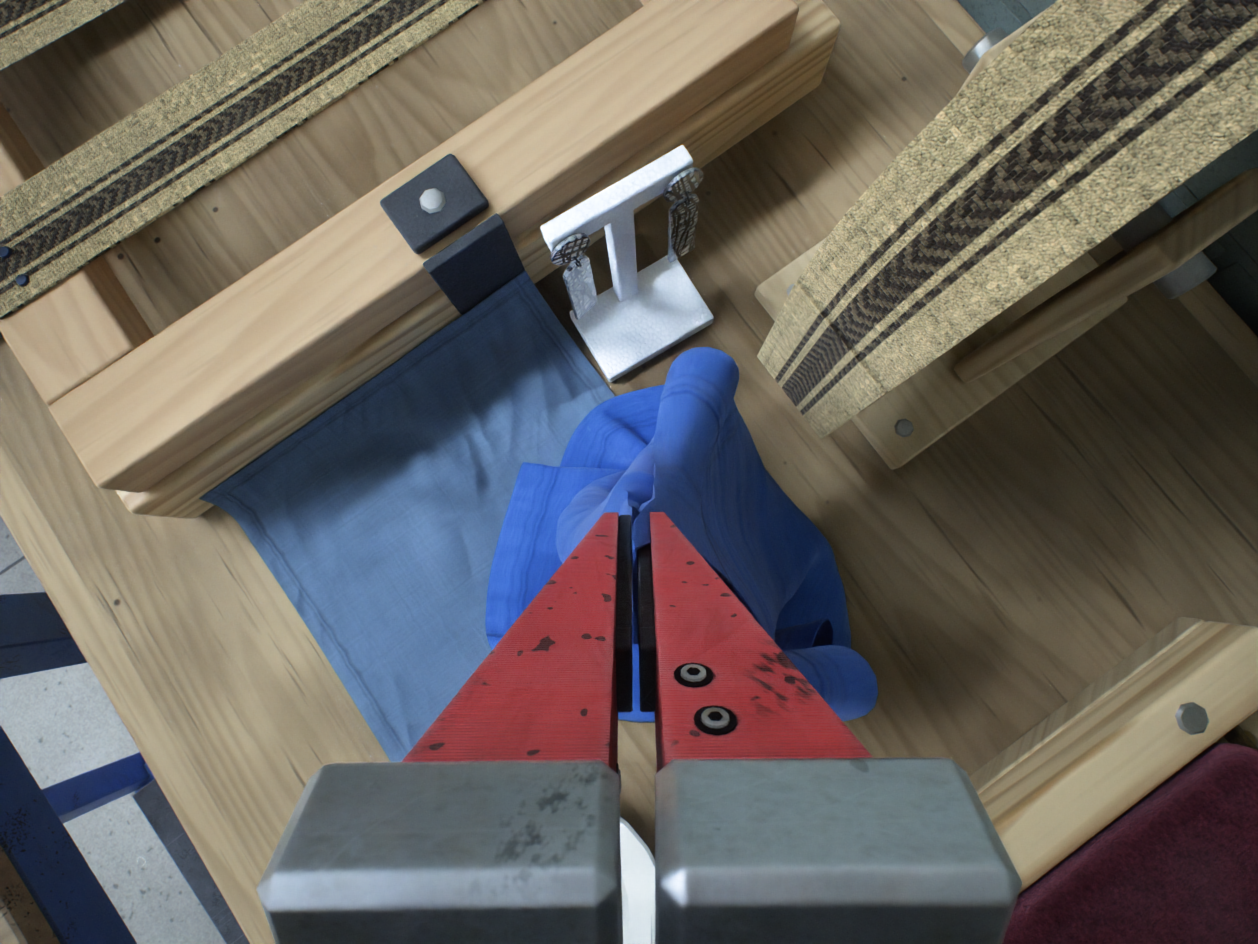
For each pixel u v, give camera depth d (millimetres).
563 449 389
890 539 378
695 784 56
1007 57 175
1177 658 336
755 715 69
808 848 51
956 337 207
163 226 415
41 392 322
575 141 330
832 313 248
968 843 51
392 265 325
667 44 335
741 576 231
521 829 52
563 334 393
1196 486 377
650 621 92
